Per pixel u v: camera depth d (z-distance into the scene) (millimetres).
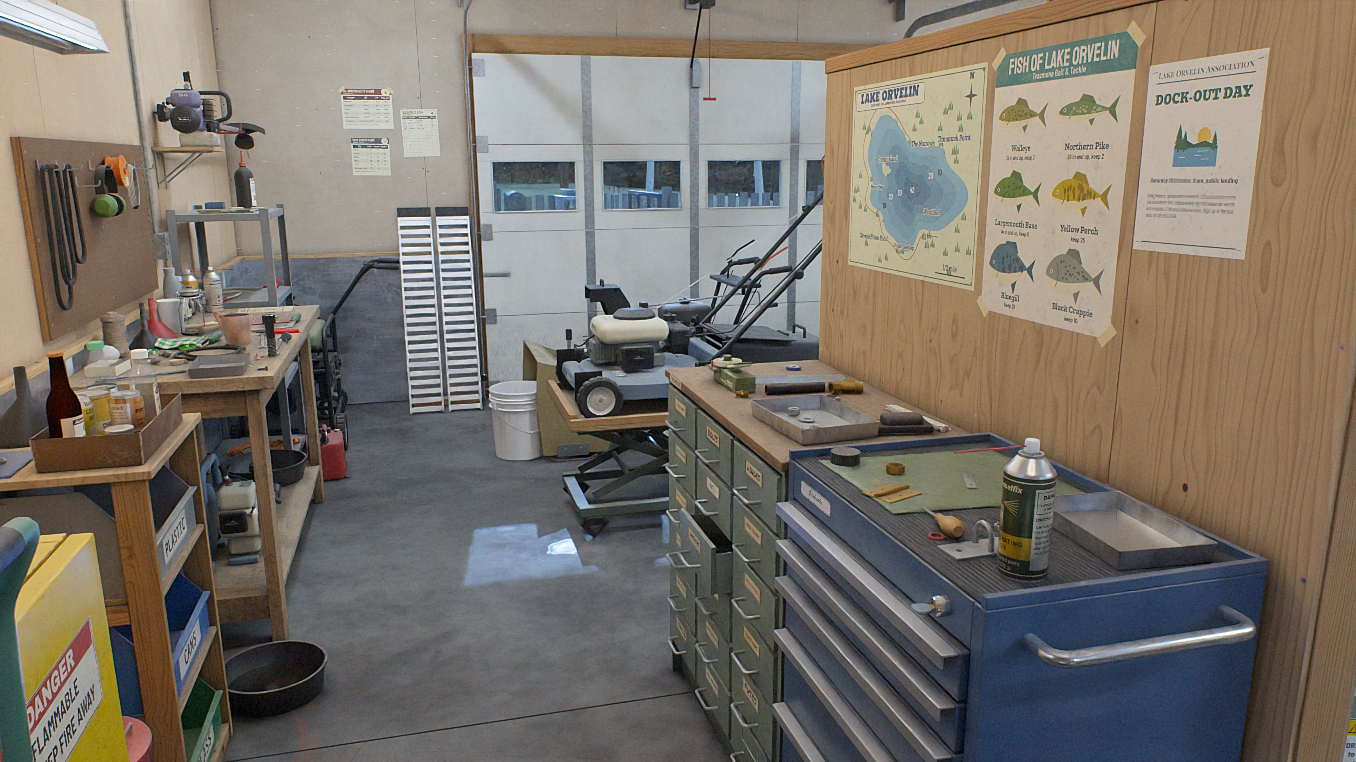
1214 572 1273
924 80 2099
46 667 1356
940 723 1293
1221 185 1346
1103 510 1511
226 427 4785
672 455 2642
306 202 5744
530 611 3232
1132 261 1526
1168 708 1305
